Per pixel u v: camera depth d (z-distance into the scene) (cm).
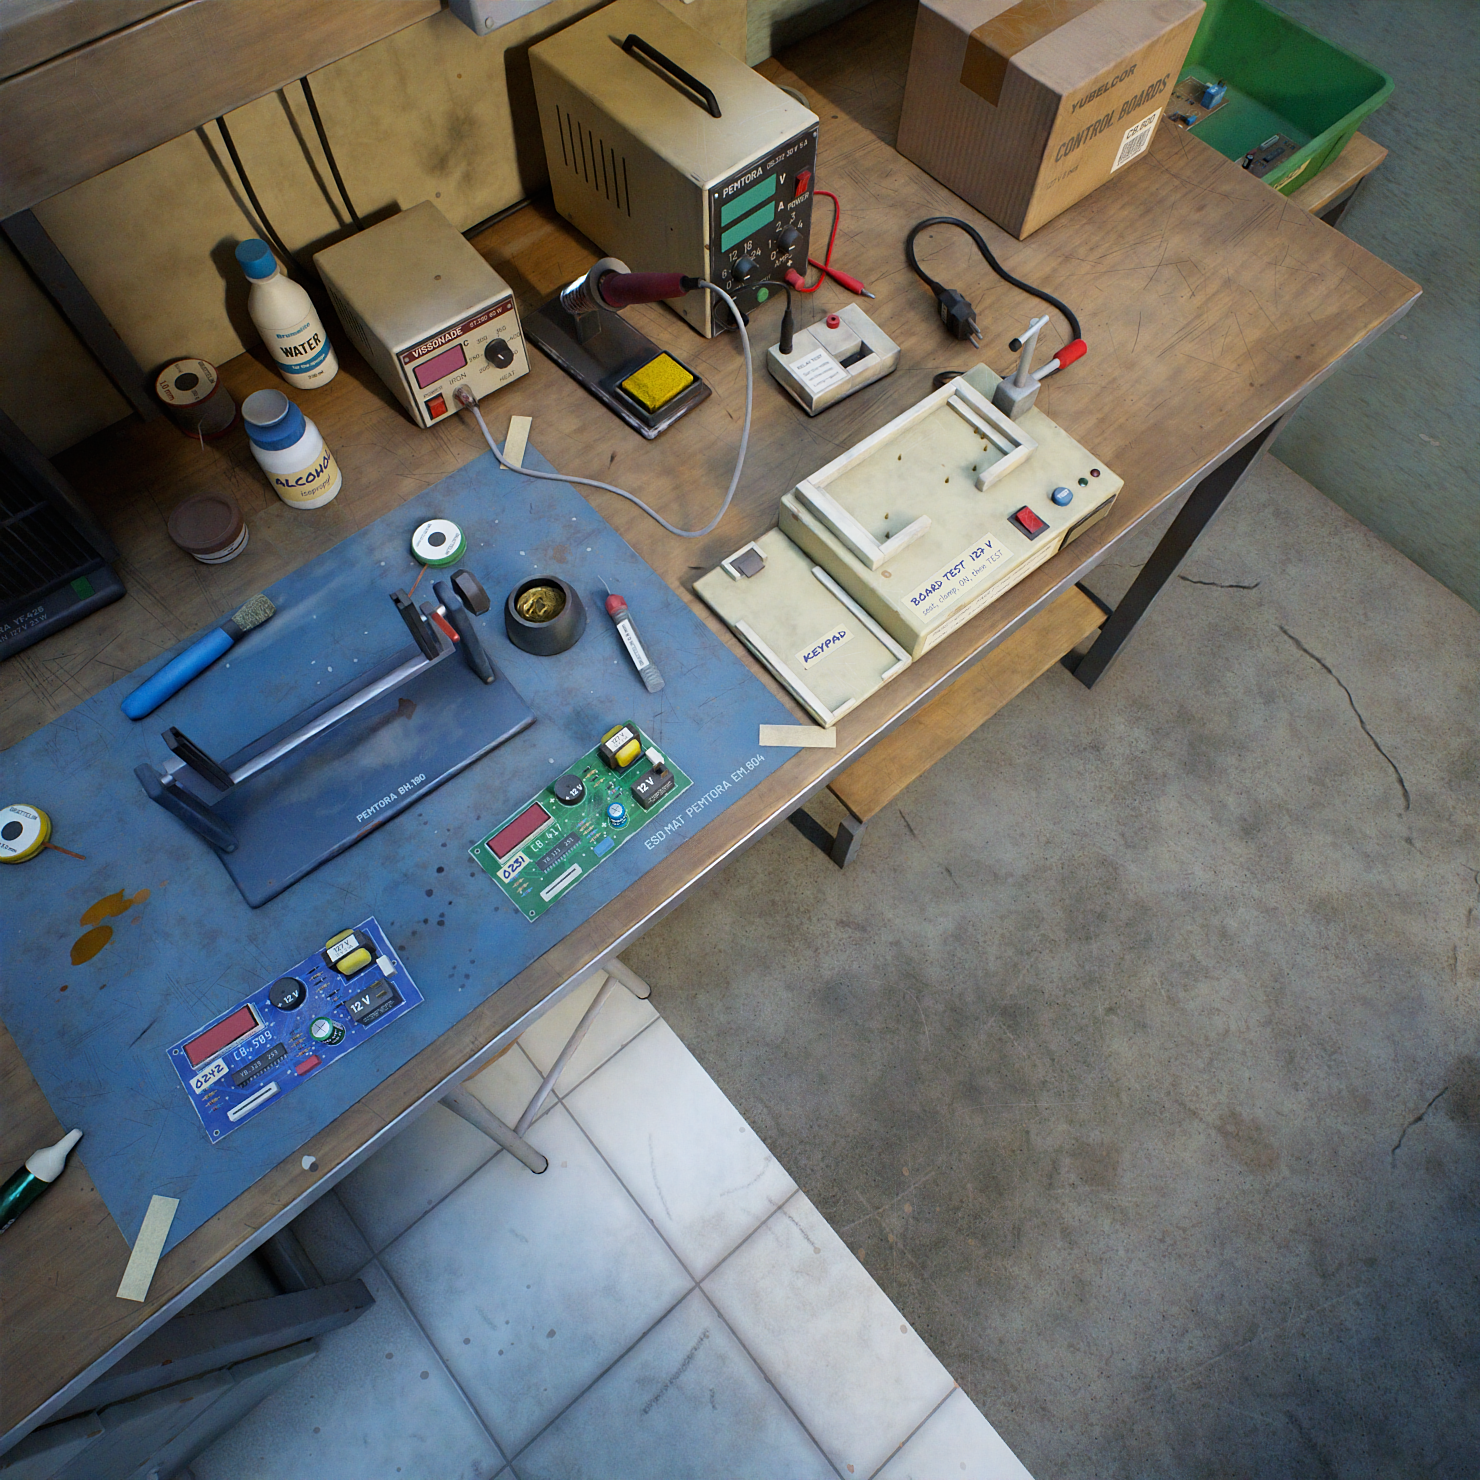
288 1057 70.4
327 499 89.0
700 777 79.3
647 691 82.2
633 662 83.3
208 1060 69.6
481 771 79.3
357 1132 69.0
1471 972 160.4
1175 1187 147.6
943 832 168.9
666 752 80.1
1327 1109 152.0
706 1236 144.5
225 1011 71.9
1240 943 161.9
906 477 85.0
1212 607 186.7
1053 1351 139.2
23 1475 78.4
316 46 55.7
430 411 90.6
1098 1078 153.5
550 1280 142.1
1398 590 188.5
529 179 103.5
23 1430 63.5
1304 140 149.1
